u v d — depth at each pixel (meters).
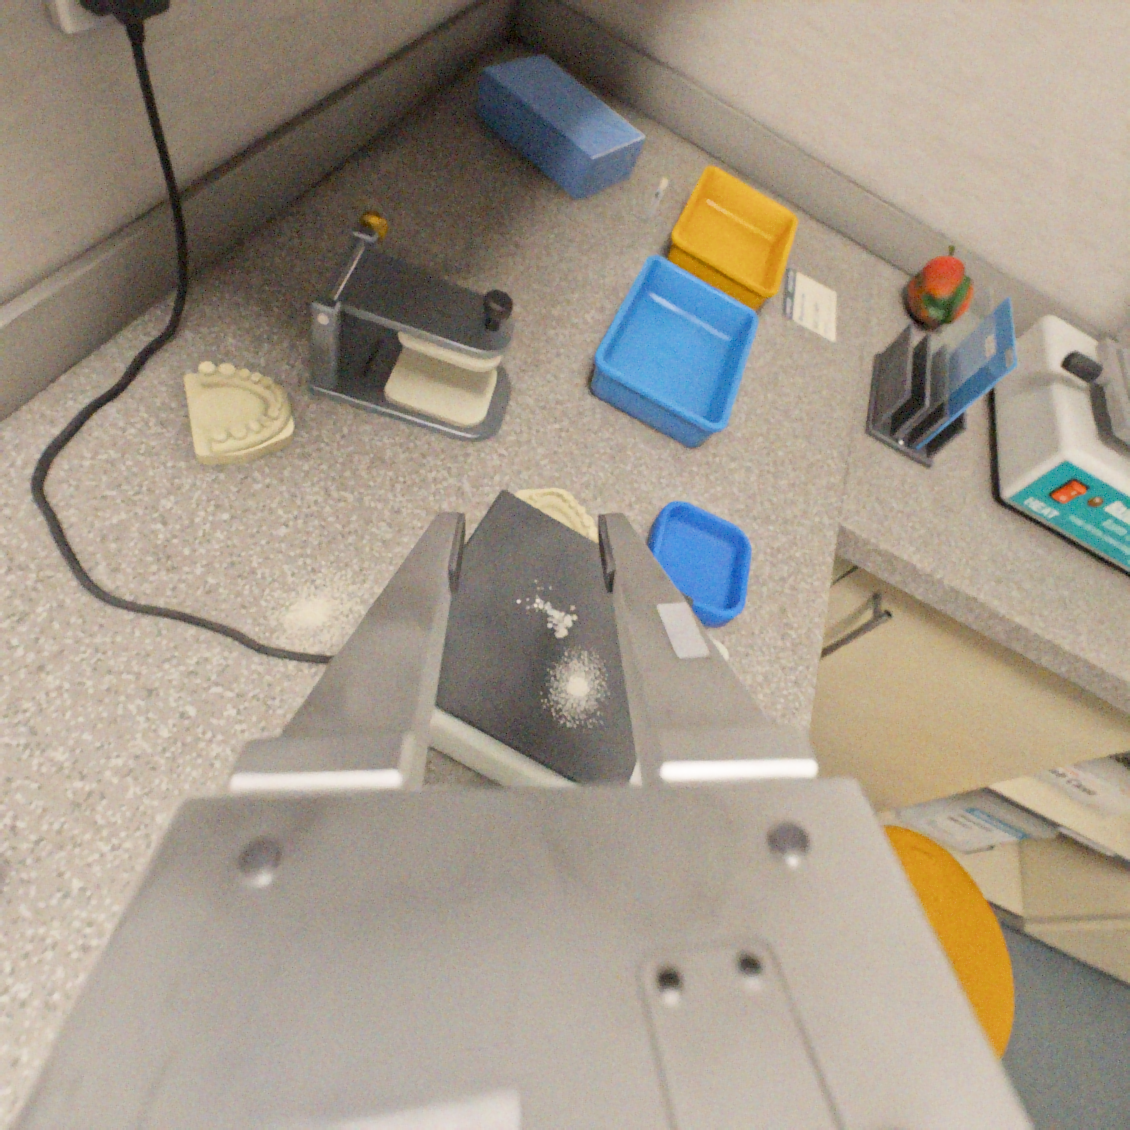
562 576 0.399
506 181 0.725
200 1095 0.073
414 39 0.684
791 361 0.744
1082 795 1.081
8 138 0.347
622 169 0.789
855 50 0.795
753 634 0.537
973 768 0.965
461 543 0.198
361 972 0.084
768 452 0.654
